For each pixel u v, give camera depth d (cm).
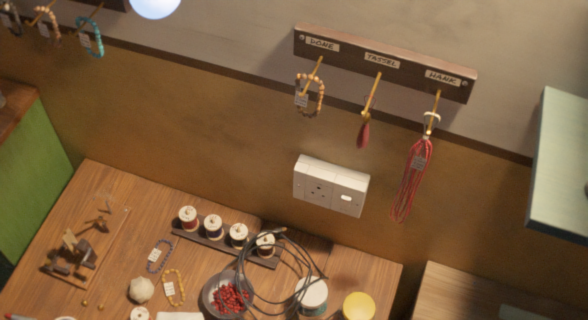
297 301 102.3
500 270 103.6
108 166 127.1
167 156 114.4
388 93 78.2
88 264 105.4
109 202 120.5
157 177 123.3
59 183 131.5
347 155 92.8
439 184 90.0
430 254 108.0
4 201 112.4
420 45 69.4
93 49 94.4
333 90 81.8
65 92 109.0
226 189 116.4
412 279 118.6
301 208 111.6
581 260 91.8
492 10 61.3
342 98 82.5
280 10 73.2
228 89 90.3
